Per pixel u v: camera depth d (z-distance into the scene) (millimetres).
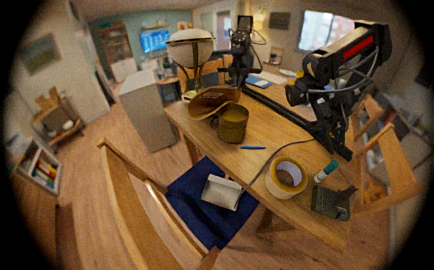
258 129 478
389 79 1141
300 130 469
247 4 2473
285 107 572
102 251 472
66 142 1323
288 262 512
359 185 323
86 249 430
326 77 220
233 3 2848
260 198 294
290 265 493
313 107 278
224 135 405
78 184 849
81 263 328
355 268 308
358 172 373
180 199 511
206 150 407
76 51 1085
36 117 732
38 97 735
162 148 1339
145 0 2260
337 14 1370
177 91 2018
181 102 651
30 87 647
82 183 871
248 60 2989
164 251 139
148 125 1081
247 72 417
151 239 142
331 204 210
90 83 1511
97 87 1711
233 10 3016
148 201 873
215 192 542
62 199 659
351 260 368
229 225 427
